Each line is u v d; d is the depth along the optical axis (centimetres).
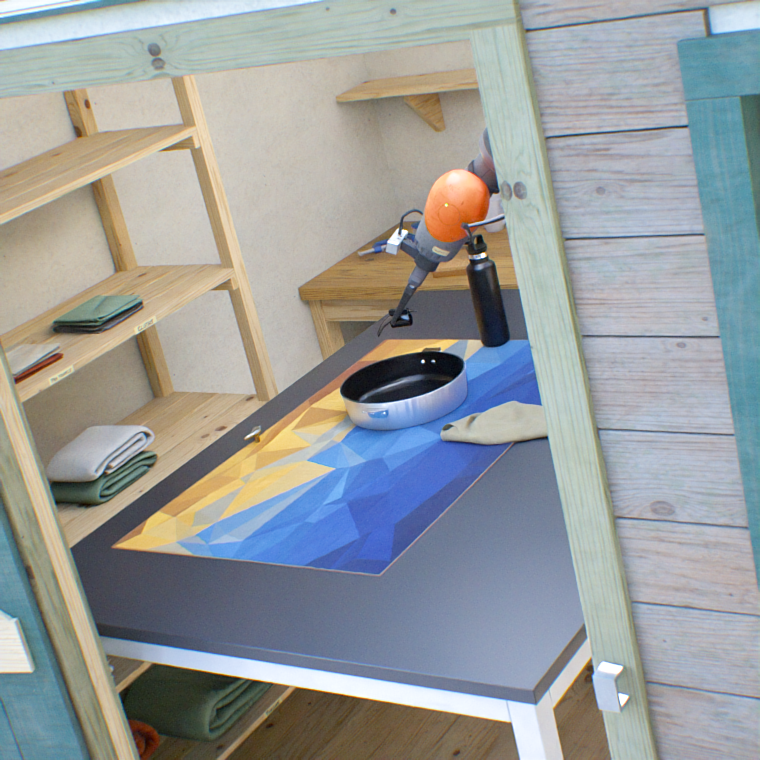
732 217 152.9
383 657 239.9
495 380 340.0
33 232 362.3
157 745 351.5
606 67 154.6
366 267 452.7
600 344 169.1
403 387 347.4
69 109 370.2
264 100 434.4
